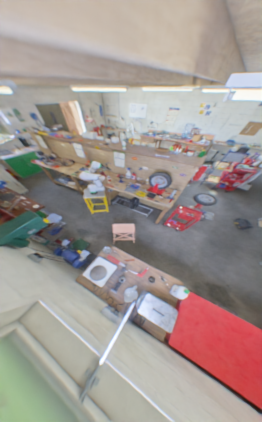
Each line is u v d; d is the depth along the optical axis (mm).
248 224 2460
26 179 3956
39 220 1088
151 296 932
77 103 4376
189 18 250
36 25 108
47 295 657
